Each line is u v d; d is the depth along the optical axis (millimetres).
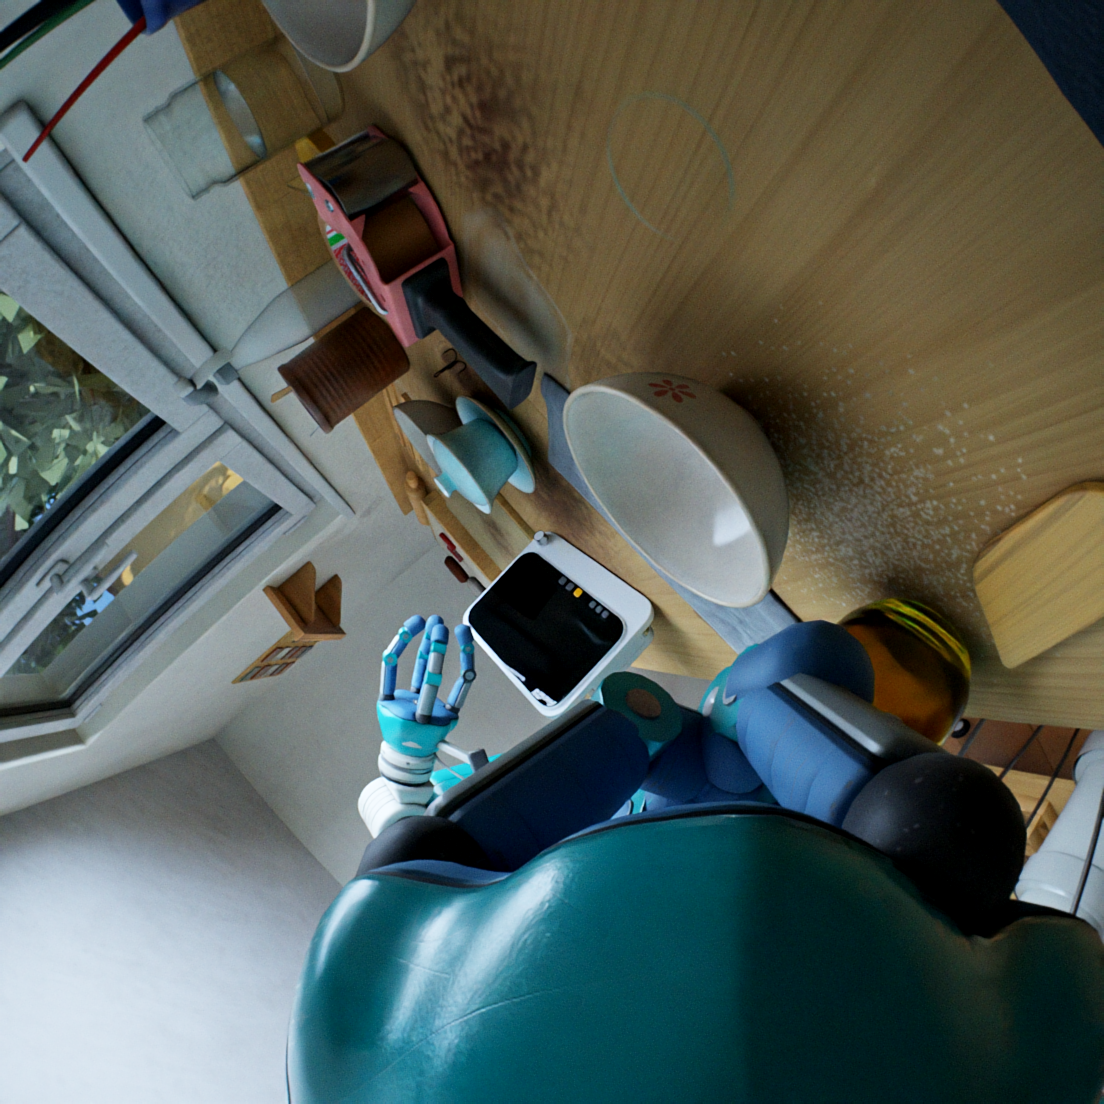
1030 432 136
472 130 249
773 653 70
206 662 1607
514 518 801
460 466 515
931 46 83
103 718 1324
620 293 266
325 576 1881
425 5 193
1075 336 105
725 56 129
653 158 184
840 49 102
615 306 277
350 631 2858
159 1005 1098
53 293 413
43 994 788
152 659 1374
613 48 154
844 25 95
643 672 3026
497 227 307
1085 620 147
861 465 214
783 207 158
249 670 2072
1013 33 64
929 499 193
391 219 344
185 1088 910
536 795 62
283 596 1569
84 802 1474
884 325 160
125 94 276
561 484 557
